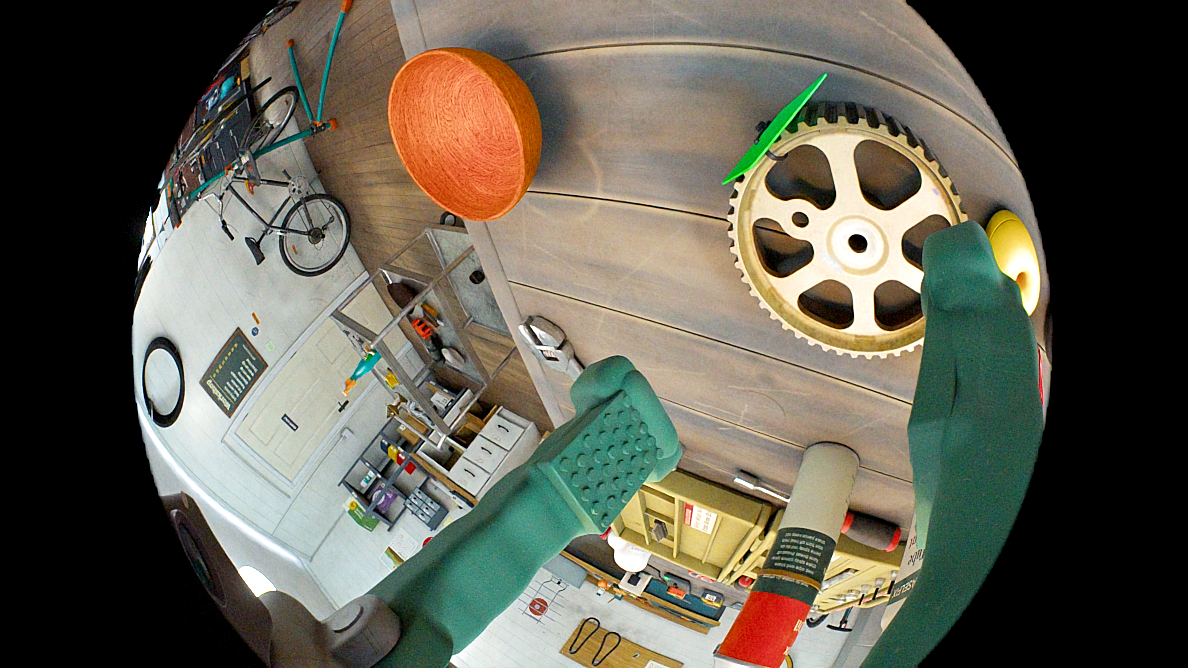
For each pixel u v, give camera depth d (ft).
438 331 6.004
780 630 0.652
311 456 10.258
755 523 1.336
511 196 0.776
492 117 0.770
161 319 4.565
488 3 0.562
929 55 0.235
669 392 1.220
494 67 0.536
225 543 5.566
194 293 5.710
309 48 4.638
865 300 0.560
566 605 9.058
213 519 5.849
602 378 0.331
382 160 6.276
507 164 0.818
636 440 0.324
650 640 8.020
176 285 4.994
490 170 0.842
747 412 1.079
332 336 10.347
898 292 0.575
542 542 0.258
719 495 1.444
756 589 0.784
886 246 0.477
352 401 11.495
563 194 0.884
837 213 0.495
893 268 0.488
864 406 0.805
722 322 0.899
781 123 0.363
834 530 0.798
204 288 6.021
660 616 8.386
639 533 2.695
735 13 0.406
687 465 1.521
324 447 10.667
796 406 0.948
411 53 0.739
